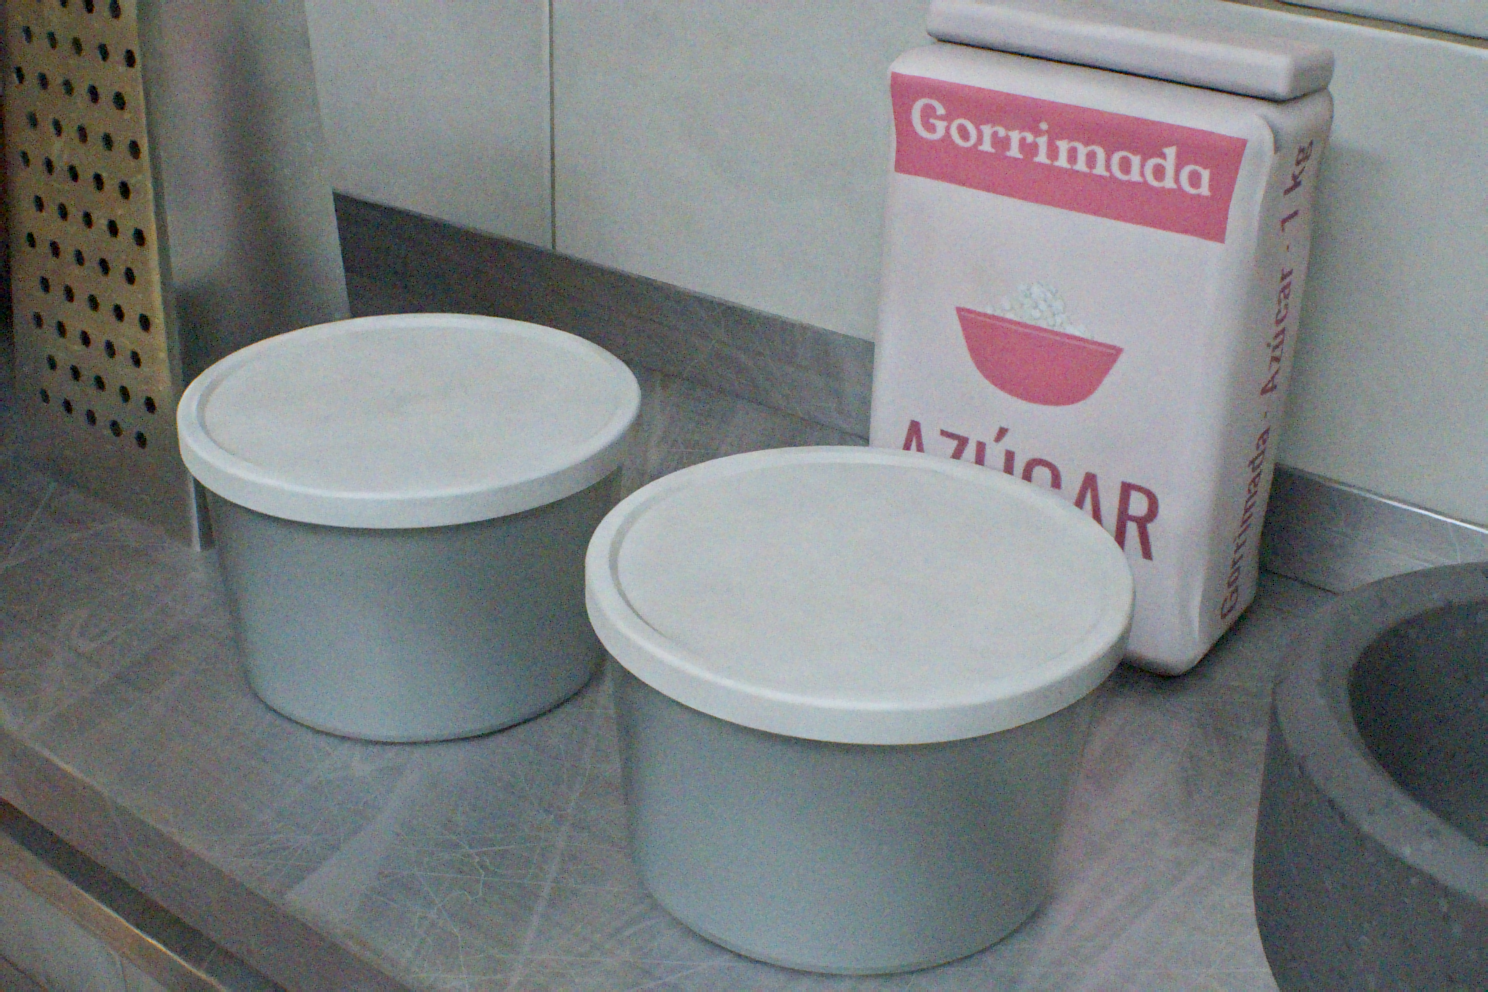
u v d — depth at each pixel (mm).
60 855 900
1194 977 395
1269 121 438
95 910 874
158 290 529
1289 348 494
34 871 904
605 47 672
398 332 523
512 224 734
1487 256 502
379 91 755
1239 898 420
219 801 444
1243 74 448
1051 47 474
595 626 390
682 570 401
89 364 563
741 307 658
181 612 525
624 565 402
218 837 431
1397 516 531
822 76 619
